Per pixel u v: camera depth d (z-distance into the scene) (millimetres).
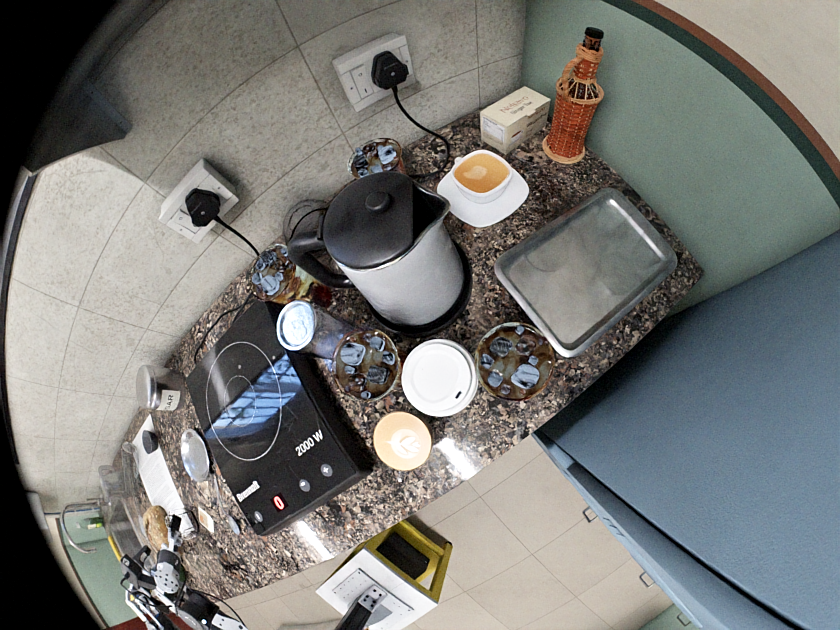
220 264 444
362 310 485
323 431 384
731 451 154
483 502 1208
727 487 129
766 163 255
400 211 277
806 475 81
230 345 411
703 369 301
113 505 329
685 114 321
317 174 469
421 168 546
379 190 281
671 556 119
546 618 1048
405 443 369
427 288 356
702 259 488
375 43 296
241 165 332
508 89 569
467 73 469
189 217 289
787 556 56
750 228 347
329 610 1030
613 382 570
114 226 185
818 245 230
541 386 326
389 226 272
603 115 462
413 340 474
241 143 302
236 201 346
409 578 753
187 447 420
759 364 205
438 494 423
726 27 158
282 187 433
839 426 79
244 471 364
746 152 274
